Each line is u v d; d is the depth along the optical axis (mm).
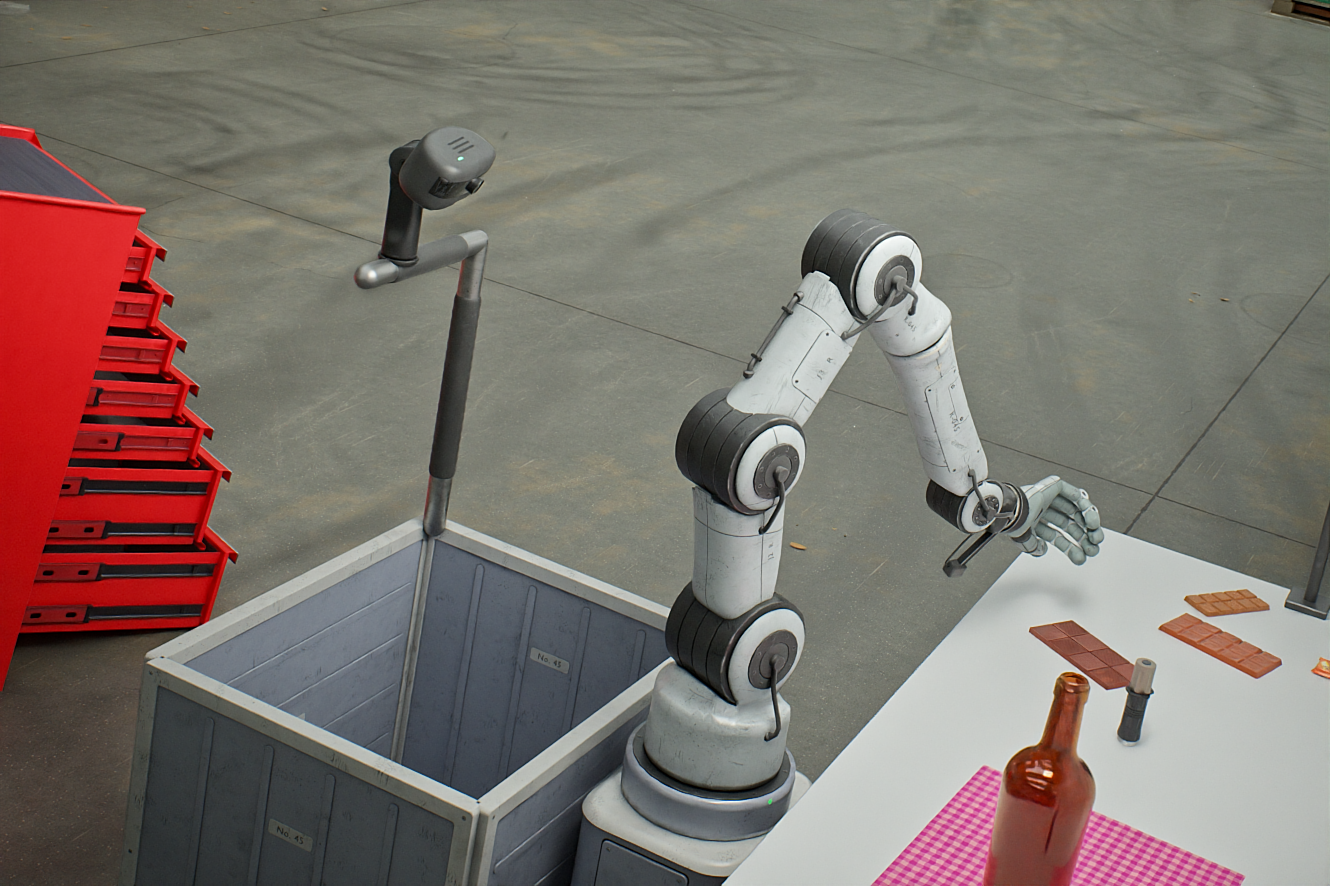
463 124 7559
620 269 6255
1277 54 12549
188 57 7783
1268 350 6643
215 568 3762
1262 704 2639
